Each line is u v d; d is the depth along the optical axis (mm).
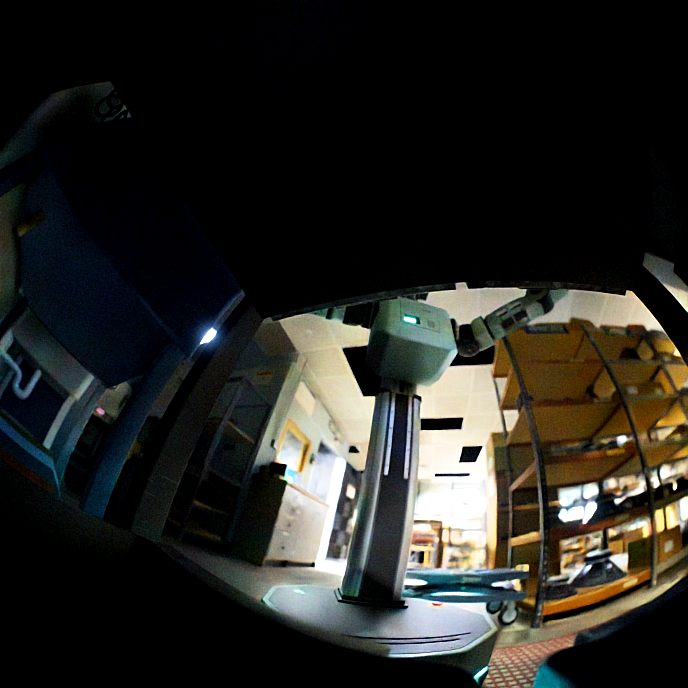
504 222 155
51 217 109
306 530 2459
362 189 175
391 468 638
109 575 107
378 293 297
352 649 73
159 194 245
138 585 123
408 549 522
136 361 432
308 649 77
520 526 2084
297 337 3177
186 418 233
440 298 2201
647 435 777
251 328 335
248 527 2042
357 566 493
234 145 138
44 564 54
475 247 192
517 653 305
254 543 1916
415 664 58
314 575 2019
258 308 339
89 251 186
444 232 191
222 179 174
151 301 286
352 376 3598
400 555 505
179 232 309
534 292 526
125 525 155
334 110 104
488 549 2051
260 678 66
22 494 57
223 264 422
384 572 481
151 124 86
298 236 234
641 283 89
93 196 136
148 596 115
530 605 579
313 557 2553
